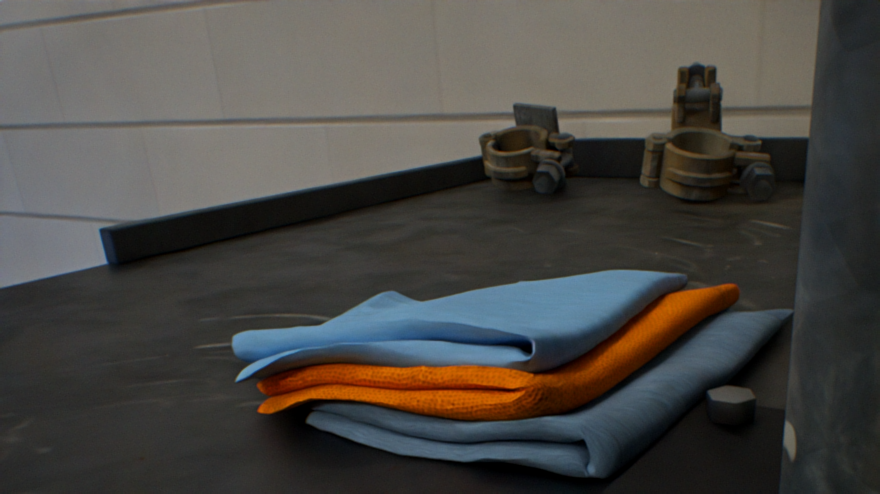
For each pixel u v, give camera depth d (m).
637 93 0.929
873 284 0.155
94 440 0.294
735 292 0.383
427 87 1.061
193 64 1.250
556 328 0.285
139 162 1.394
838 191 0.155
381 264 0.548
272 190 1.265
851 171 0.152
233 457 0.275
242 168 1.279
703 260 0.514
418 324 0.274
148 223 0.604
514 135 0.842
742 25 0.848
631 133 0.949
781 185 0.799
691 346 0.326
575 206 0.738
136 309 0.467
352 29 1.086
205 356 0.379
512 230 0.642
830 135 0.154
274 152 1.234
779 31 0.833
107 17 1.305
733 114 0.885
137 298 0.491
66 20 1.355
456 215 0.723
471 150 1.063
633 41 0.910
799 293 0.174
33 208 1.599
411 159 1.115
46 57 1.414
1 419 0.317
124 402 0.328
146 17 1.263
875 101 0.144
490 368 0.257
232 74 1.218
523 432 0.249
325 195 0.747
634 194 0.790
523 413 0.251
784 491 0.192
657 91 0.917
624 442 0.241
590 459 0.239
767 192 0.679
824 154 0.157
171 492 0.253
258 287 0.503
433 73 1.049
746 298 0.427
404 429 0.272
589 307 0.320
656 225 0.633
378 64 1.086
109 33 1.316
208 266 0.569
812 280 0.167
